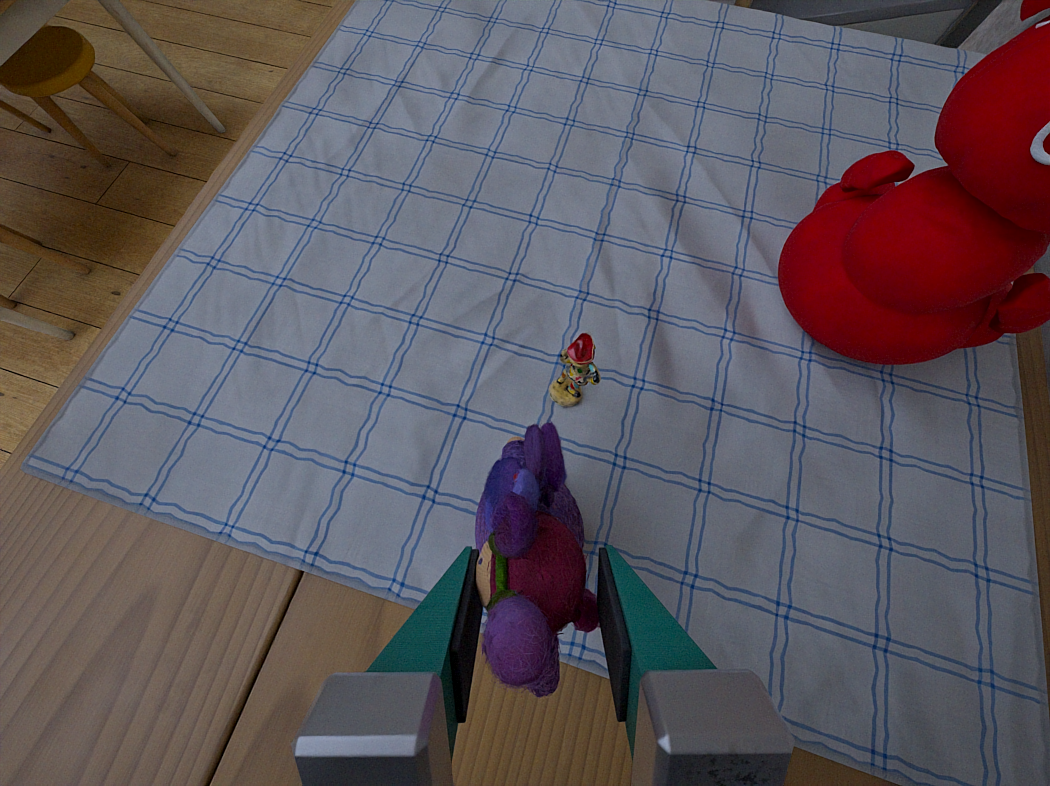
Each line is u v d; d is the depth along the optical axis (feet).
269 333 0.730
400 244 0.792
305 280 0.766
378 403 0.687
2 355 3.459
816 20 1.905
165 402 0.688
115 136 4.274
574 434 0.668
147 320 0.739
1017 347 0.720
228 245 0.792
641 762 0.213
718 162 0.858
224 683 0.559
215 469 0.652
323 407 0.685
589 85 0.934
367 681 0.209
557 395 0.674
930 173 0.509
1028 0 0.378
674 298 0.751
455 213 0.816
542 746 0.535
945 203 0.471
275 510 0.631
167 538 0.620
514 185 0.839
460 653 0.251
